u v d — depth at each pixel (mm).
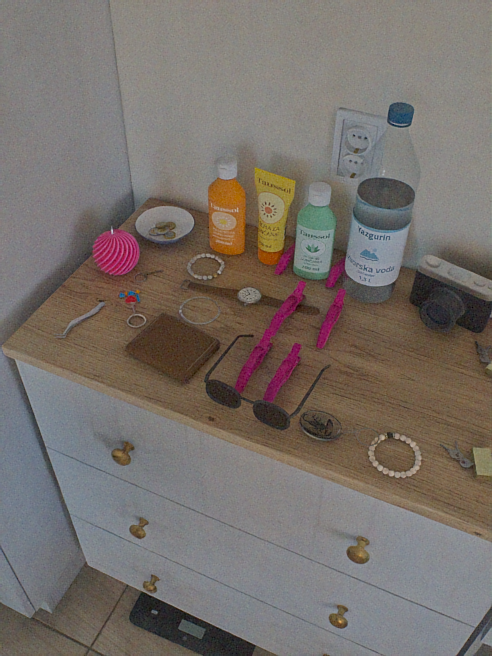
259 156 1119
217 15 984
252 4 950
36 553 1378
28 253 1052
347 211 1117
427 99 933
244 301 1055
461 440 877
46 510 1363
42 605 1523
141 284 1096
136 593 1575
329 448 866
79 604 1553
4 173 943
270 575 1132
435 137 965
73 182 1106
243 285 1097
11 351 989
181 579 1323
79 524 1364
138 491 1136
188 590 1347
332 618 1074
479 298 979
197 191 1229
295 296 1043
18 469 1216
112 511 1243
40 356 977
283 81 1010
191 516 1111
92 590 1578
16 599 1383
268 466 905
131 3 1031
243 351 989
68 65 1000
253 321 1036
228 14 976
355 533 924
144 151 1220
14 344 994
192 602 1383
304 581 1092
